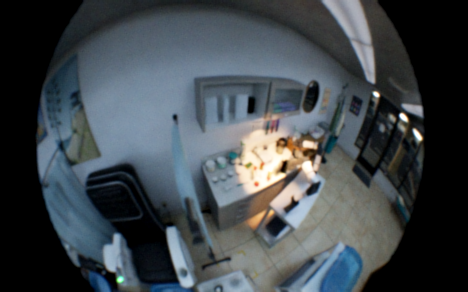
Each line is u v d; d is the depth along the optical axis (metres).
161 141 1.095
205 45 0.854
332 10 0.265
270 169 1.437
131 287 0.474
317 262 0.731
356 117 2.573
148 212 0.773
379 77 0.748
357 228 1.159
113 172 0.584
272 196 1.624
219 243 1.449
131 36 0.531
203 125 0.951
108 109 0.693
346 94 2.755
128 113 0.818
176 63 0.833
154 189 1.317
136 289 0.494
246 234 1.576
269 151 1.699
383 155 1.688
